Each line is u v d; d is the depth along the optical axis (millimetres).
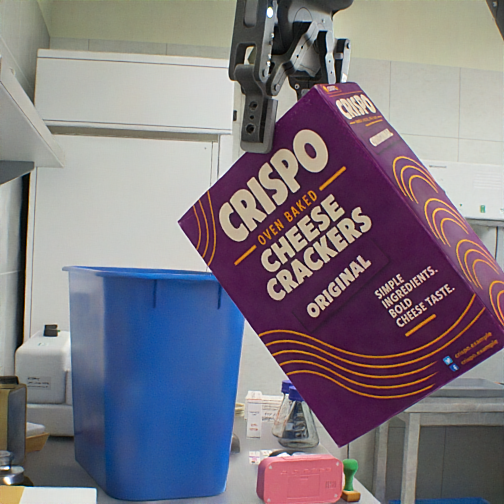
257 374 3324
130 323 1283
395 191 541
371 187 549
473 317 532
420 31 3403
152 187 2623
